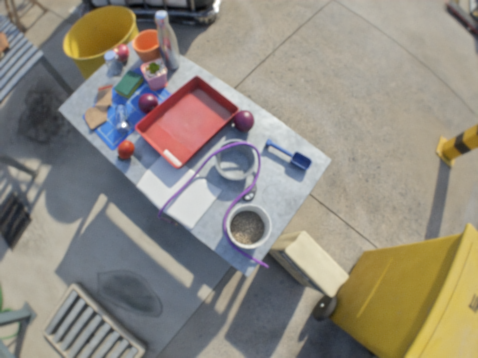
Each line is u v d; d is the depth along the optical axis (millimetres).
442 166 1632
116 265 1298
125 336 1139
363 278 1147
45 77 1572
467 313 567
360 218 1477
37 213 1321
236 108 862
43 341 1114
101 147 829
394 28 1993
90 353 1132
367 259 1249
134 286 1278
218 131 848
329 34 1857
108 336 1176
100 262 1293
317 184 1510
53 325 1099
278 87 1666
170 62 876
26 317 1095
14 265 1215
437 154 1649
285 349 1250
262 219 775
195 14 1656
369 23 1963
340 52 1811
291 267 1129
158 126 856
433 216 1521
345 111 1663
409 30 2021
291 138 890
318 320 1198
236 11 1843
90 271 1273
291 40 1797
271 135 887
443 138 1684
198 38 1735
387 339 683
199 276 1325
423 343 540
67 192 1375
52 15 1759
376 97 1726
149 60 888
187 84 871
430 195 1560
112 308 1232
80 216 1347
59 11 1774
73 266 1268
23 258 1237
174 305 1272
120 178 1426
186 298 1288
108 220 1358
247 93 1634
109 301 1241
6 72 899
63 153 1434
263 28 1809
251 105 912
